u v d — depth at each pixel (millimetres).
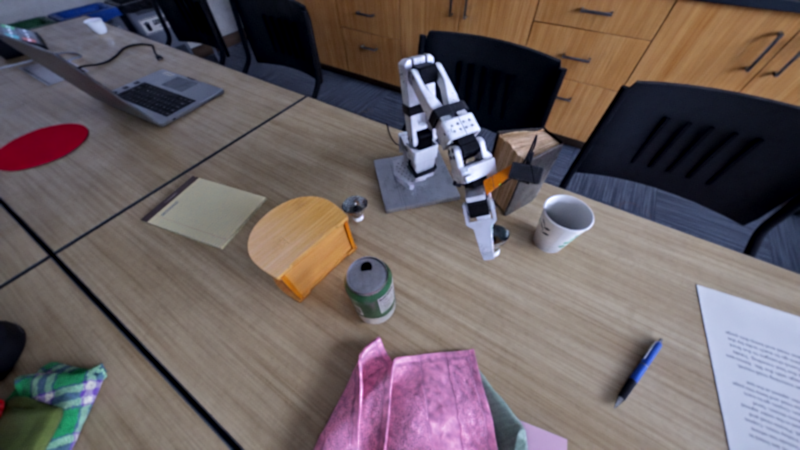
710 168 708
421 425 338
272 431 361
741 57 1162
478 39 821
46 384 367
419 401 358
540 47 1508
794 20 1034
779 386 384
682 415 366
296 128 770
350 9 1949
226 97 876
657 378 392
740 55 1159
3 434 335
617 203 1555
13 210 599
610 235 540
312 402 380
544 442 343
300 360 412
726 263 501
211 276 497
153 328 443
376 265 373
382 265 374
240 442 355
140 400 384
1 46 1032
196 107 833
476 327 437
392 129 762
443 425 342
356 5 1905
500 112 919
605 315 447
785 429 356
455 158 385
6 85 938
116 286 488
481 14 1548
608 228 551
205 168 673
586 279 485
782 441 349
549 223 458
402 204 579
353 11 1947
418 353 416
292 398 383
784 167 623
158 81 919
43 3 1901
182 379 399
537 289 475
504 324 440
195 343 428
